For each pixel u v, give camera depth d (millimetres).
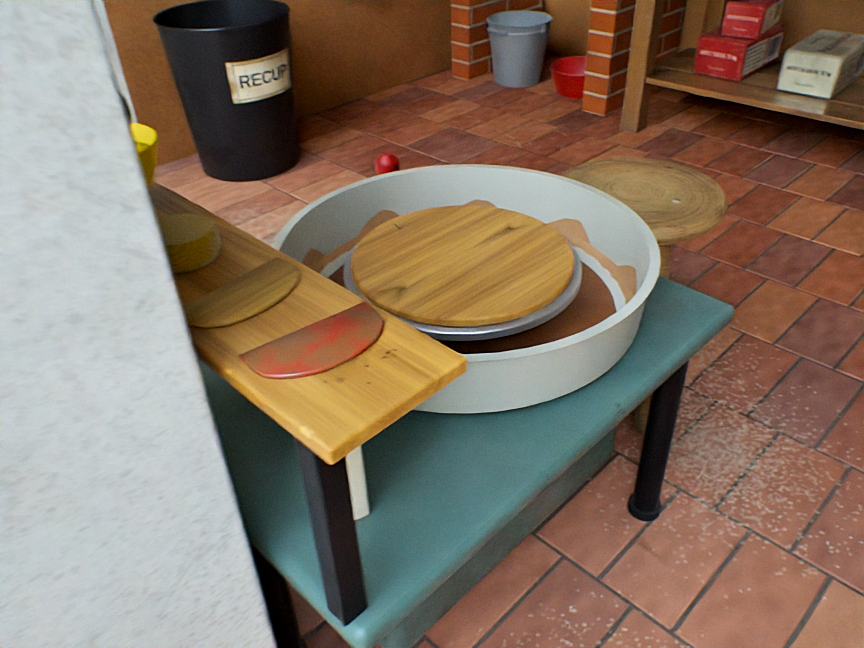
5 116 354
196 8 2255
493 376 731
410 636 847
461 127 2591
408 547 654
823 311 1610
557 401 805
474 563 894
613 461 1268
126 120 397
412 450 752
